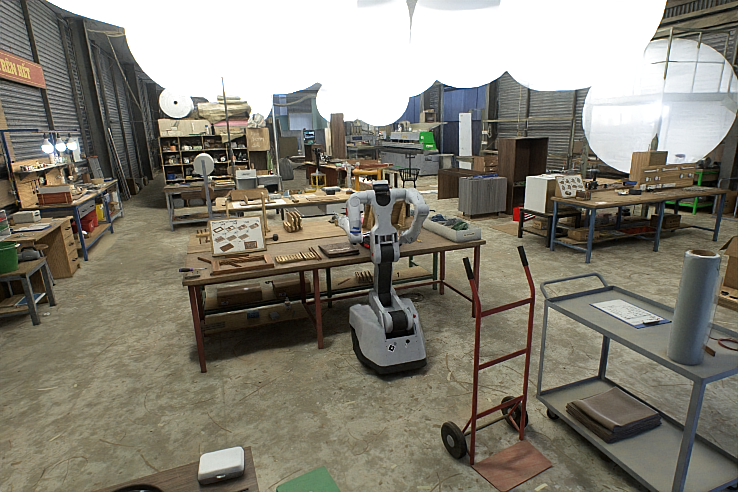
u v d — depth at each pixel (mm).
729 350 1977
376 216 3259
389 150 16839
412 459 2406
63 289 5230
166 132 10108
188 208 10476
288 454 2471
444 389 3031
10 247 4100
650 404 2806
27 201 6097
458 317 4149
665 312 2381
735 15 7565
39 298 4452
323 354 3548
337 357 3496
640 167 6781
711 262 1742
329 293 4412
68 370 3425
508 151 8415
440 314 4226
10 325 4276
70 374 3367
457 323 4025
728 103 7247
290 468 2369
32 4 7748
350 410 2838
